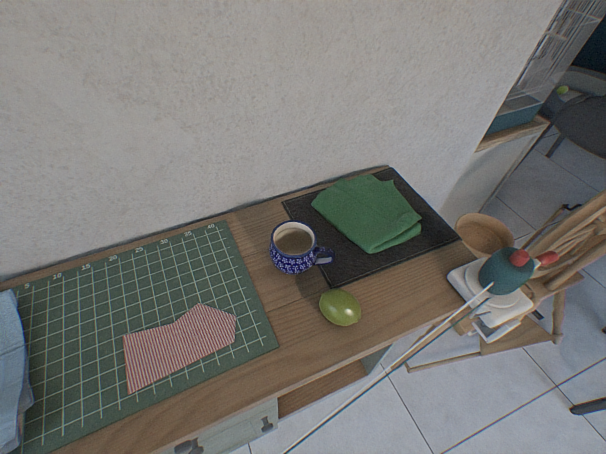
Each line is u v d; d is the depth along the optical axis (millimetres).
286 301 586
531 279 1151
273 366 515
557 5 693
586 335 1434
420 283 611
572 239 974
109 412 472
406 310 576
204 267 628
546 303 1529
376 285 608
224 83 524
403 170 913
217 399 485
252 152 650
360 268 627
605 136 1608
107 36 419
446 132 863
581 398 1277
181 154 588
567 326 1459
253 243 669
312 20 508
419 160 908
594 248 976
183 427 463
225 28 467
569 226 822
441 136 867
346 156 773
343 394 1278
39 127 465
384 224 674
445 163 975
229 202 728
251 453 1158
